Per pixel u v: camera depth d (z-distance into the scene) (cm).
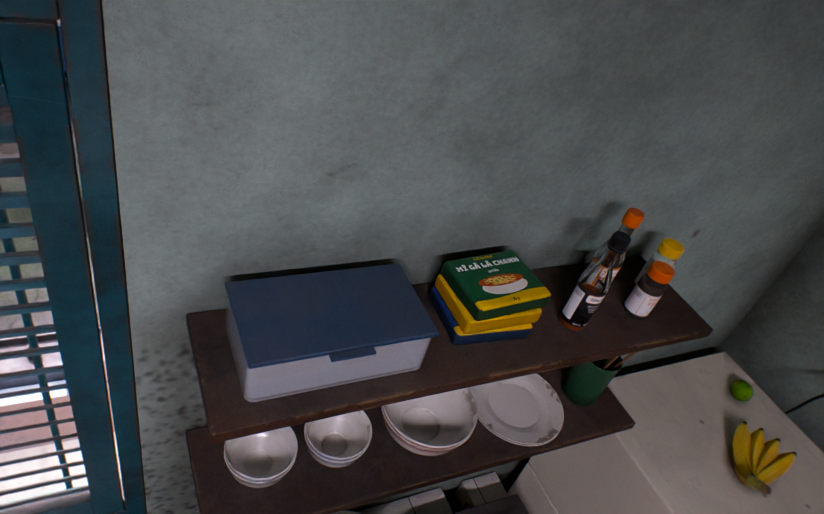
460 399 113.0
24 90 57.3
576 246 109.8
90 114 60.9
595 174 97.8
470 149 83.7
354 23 65.1
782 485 131.3
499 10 70.7
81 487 105.1
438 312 93.7
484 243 99.2
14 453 120.4
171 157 67.7
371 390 80.9
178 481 113.2
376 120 74.5
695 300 143.9
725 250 132.4
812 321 146.3
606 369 125.5
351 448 103.9
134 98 61.7
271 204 77.2
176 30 58.8
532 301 89.0
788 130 110.0
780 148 113.1
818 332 145.4
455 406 113.4
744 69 94.0
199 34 59.8
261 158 72.1
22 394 83.7
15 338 172.5
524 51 76.0
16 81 56.5
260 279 80.4
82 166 64.3
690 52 87.1
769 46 92.6
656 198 108.9
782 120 107.2
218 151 69.3
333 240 85.7
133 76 60.2
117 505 111.1
